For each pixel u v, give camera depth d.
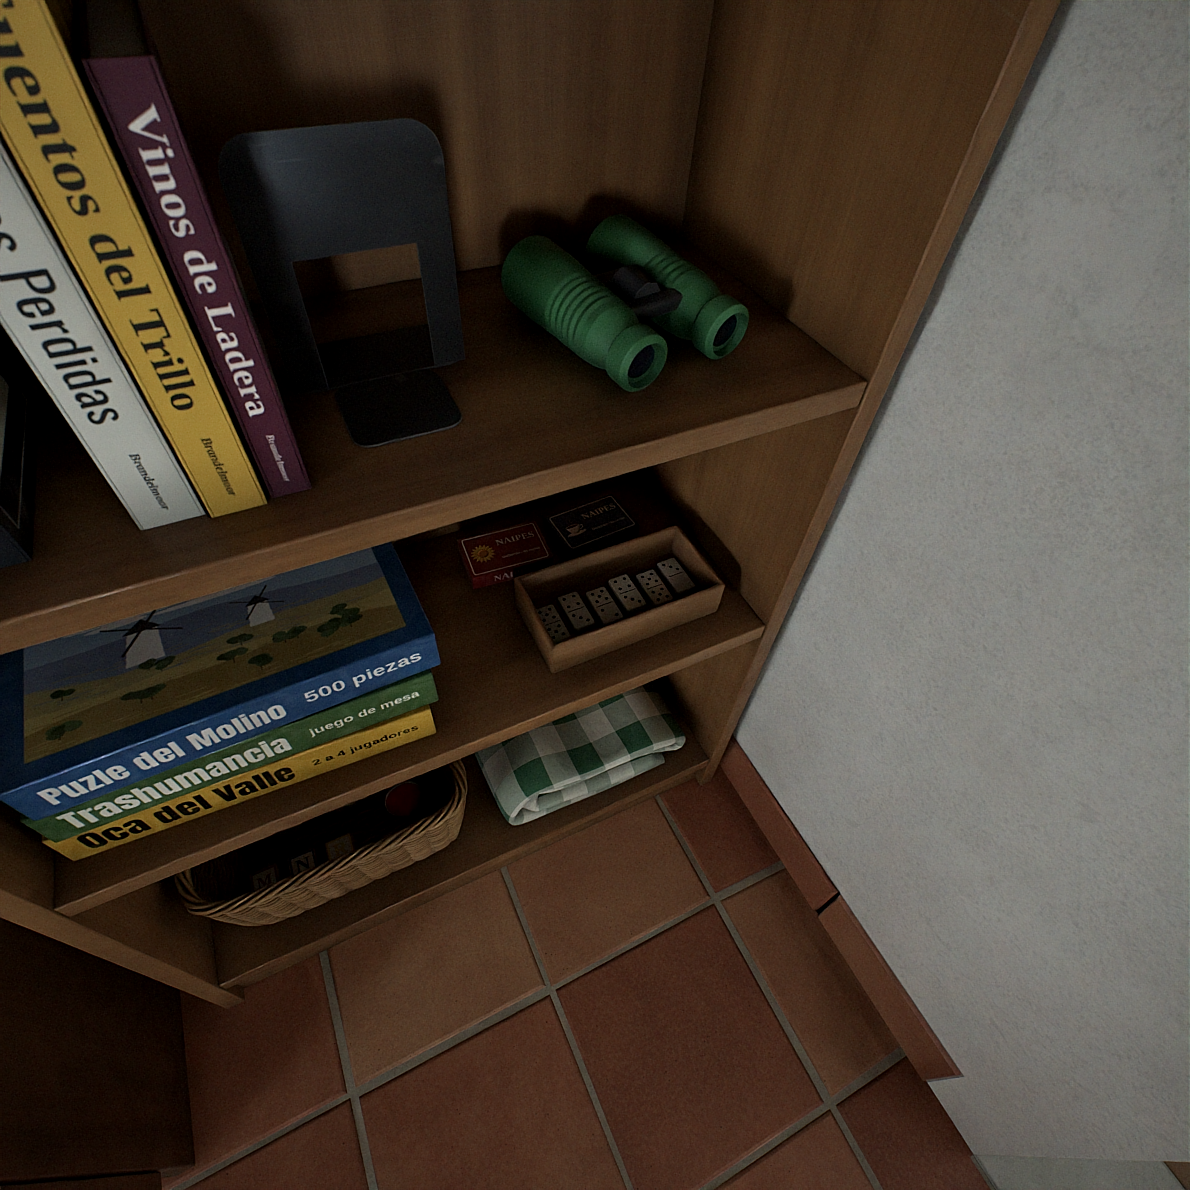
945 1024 0.742
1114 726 0.456
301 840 0.870
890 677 0.644
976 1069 0.716
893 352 0.473
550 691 0.656
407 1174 0.739
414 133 0.367
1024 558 0.477
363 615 0.537
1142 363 0.375
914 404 0.521
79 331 0.284
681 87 0.542
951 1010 0.724
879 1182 0.754
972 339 0.461
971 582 0.525
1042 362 0.424
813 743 0.805
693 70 0.537
